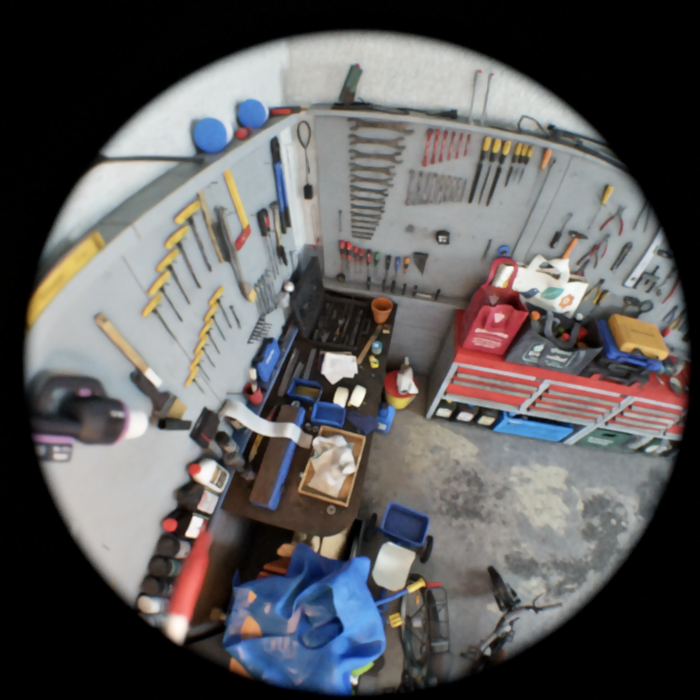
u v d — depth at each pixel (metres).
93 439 0.524
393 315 2.024
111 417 0.555
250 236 1.173
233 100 0.876
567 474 2.214
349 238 1.755
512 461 2.284
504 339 1.659
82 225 0.519
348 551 1.831
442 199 1.453
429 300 1.918
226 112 0.865
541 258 1.534
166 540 0.892
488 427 2.448
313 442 1.398
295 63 1.090
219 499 1.164
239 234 1.091
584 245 1.442
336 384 1.678
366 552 1.894
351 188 1.508
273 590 0.913
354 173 1.441
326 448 1.431
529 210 1.385
